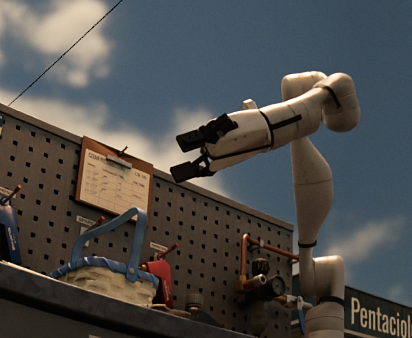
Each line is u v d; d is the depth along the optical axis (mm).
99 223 1564
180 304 1643
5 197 1526
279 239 1899
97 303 928
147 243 1674
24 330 874
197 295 1552
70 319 912
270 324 1752
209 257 1748
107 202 1656
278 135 1225
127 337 940
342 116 1257
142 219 1221
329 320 1465
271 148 1264
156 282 1189
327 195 1545
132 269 1169
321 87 1267
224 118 1176
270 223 1907
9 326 867
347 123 1256
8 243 1470
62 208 1603
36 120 1668
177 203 1773
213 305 1689
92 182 1661
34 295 889
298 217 1581
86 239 1374
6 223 1488
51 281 910
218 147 1203
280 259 1868
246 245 1828
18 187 1489
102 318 922
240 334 1020
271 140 1224
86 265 1164
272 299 1685
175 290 1654
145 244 1670
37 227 1550
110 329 934
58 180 1631
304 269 1555
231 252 1791
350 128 1263
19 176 1585
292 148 1587
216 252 1767
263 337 1721
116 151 1738
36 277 902
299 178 1568
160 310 1038
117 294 1150
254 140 1221
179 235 1732
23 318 881
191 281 1688
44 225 1561
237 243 1842
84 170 1665
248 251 1822
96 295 933
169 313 1038
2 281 877
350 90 1257
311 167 1550
